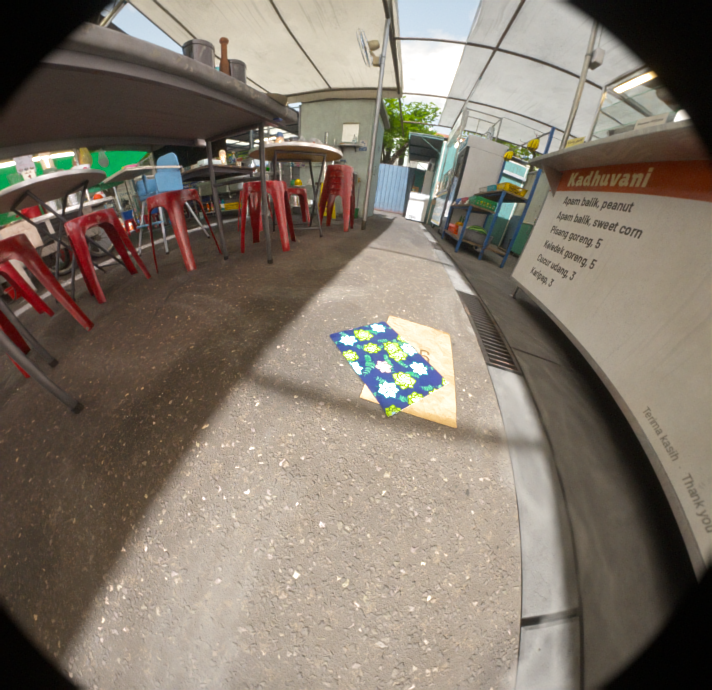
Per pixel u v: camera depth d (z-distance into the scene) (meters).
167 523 0.189
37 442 0.180
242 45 0.778
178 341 0.481
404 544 0.213
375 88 1.676
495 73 0.797
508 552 0.184
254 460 0.290
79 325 0.506
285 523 0.227
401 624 0.132
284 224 1.074
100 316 0.560
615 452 0.277
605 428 0.338
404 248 1.534
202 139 0.564
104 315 0.566
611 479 0.228
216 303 0.643
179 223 0.749
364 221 2.029
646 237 0.191
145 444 0.267
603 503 0.196
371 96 1.793
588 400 0.423
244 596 0.146
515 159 2.927
